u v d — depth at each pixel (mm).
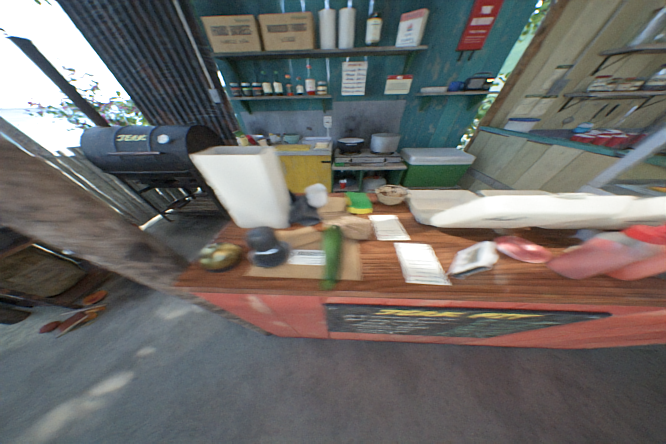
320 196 536
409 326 548
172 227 1899
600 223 340
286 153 1540
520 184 1366
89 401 793
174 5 1253
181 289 358
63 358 930
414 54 1289
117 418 748
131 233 293
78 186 240
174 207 1890
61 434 715
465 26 1263
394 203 564
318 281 349
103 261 283
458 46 1333
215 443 688
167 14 1285
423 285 337
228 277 361
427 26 1278
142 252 311
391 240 447
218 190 393
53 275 1110
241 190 390
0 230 1039
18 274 995
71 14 1307
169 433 712
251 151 397
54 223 220
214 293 378
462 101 1625
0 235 913
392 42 1347
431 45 1351
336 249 370
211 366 890
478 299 334
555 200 263
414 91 1581
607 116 1631
